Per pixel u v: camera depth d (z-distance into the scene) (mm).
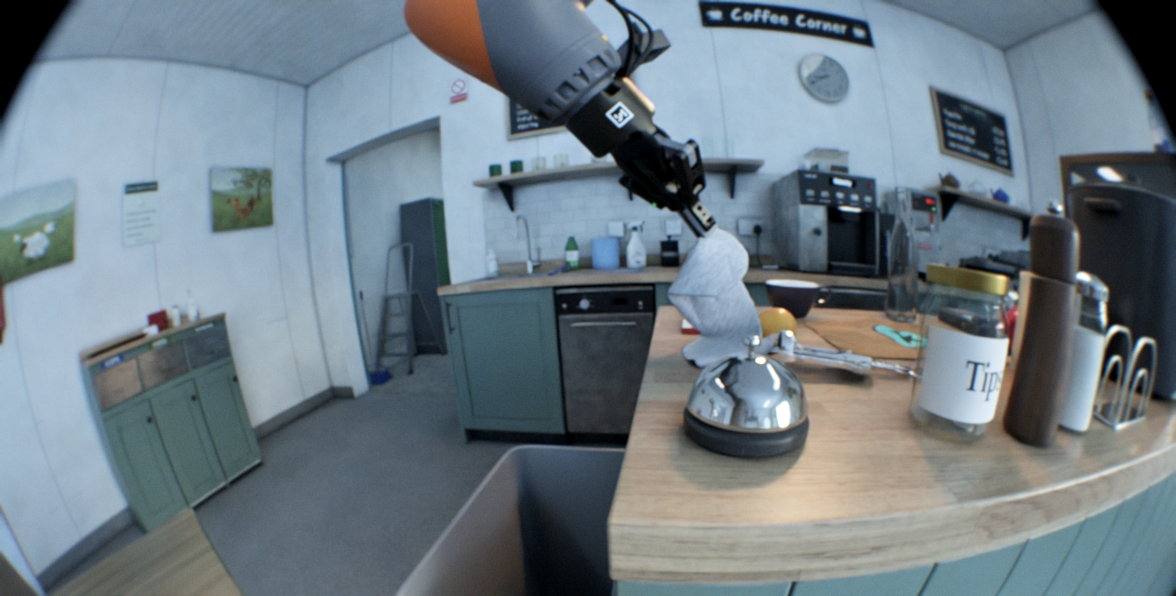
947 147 1535
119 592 87
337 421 2677
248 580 1076
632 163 342
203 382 1561
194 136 1428
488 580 690
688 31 1762
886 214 1503
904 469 176
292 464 2025
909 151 1664
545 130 2148
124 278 1165
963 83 1303
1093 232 196
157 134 1117
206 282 1839
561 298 1879
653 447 239
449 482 1865
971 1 749
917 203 1542
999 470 147
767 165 1965
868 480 175
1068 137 752
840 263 1573
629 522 174
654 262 2294
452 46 241
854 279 1502
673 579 179
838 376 329
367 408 2913
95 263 920
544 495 882
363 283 3574
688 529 167
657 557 176
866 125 1699
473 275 2575
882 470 180
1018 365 170
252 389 2319
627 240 2293
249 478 1831
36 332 531
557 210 2318
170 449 1308
